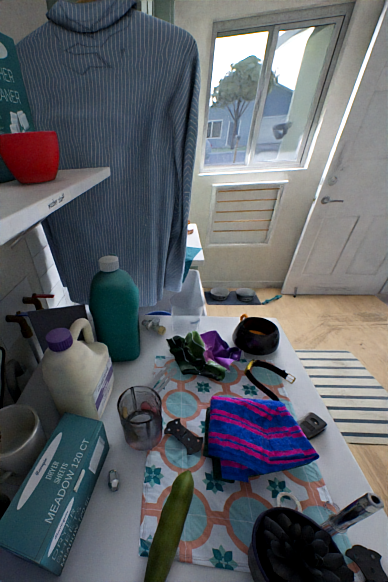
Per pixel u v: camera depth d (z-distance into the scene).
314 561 0.264
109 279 0.523
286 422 0.452
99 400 0.506
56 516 0.316
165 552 0.328
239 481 0.417
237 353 0.626
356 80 1.757
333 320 2.288
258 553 0.297
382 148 1.847
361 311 2.367
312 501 0.389
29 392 0.601
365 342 2.035
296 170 2.121
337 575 0.264
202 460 0.448
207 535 0.364
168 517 0.354
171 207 0.717
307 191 2.204
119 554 0.355
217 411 0.456
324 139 1.974
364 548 0.341
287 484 0.409
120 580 0.334
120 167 0.681
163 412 0.531
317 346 2.035
